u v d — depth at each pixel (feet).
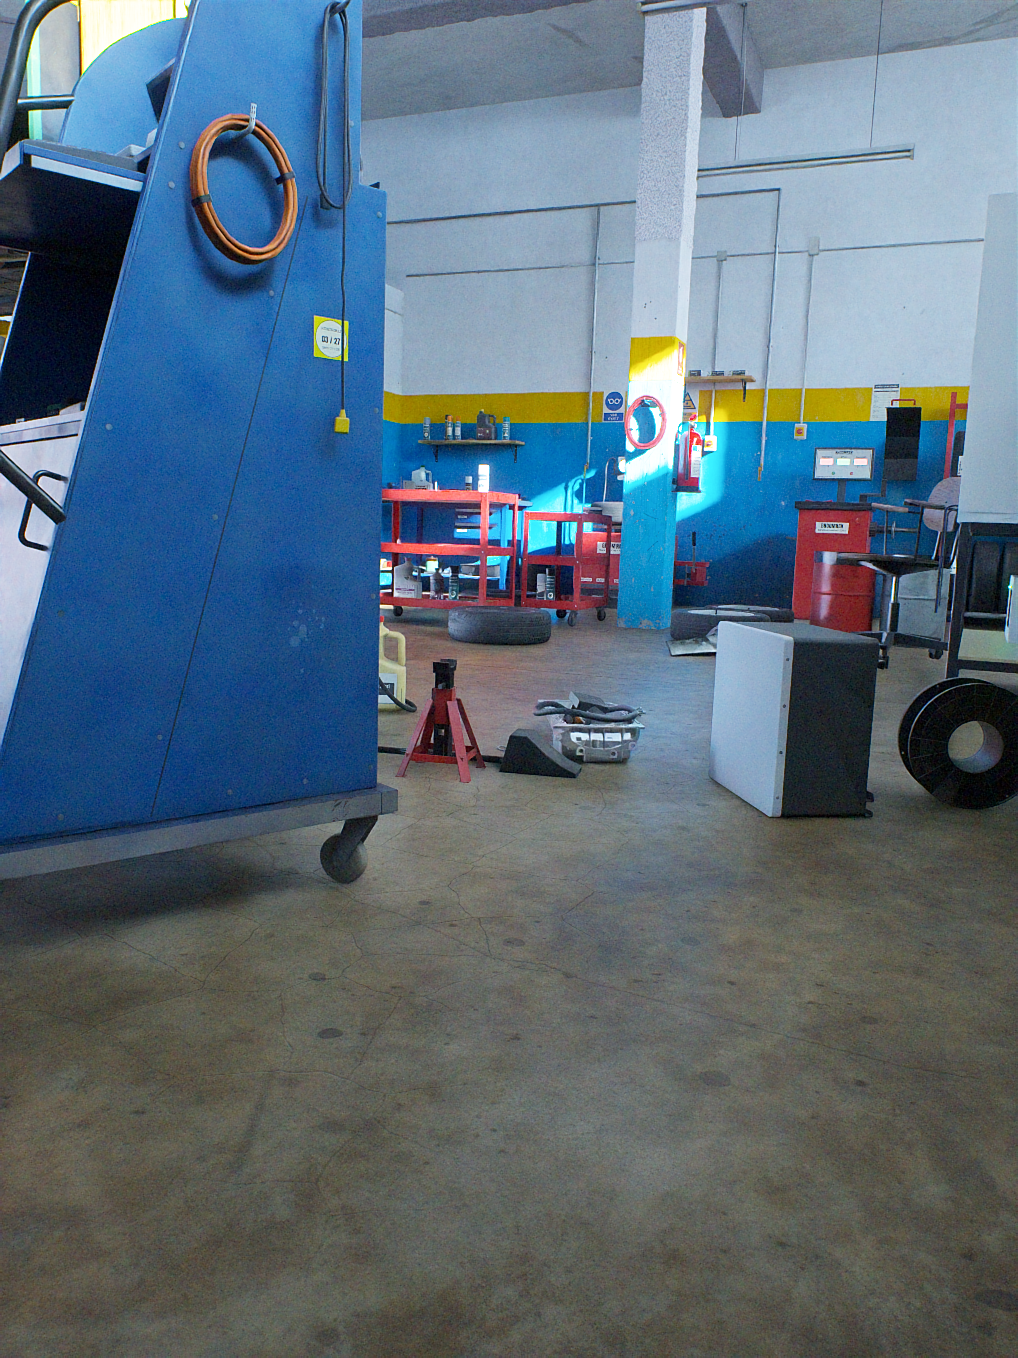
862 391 27.708
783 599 29.132
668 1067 3.979
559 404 30.901
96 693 4.725
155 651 4.877
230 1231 2.974
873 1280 2.869
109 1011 4.268
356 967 4.776
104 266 6.095
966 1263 2.951
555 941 5.162
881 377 27.491
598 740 9.135
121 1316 2.644
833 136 27.229
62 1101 3.602
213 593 5.033
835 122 27.171
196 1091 3.695
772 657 7.581
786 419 28.523
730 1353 2.595
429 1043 4.098
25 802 4.586
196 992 4.467
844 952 5.153
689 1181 3.280
